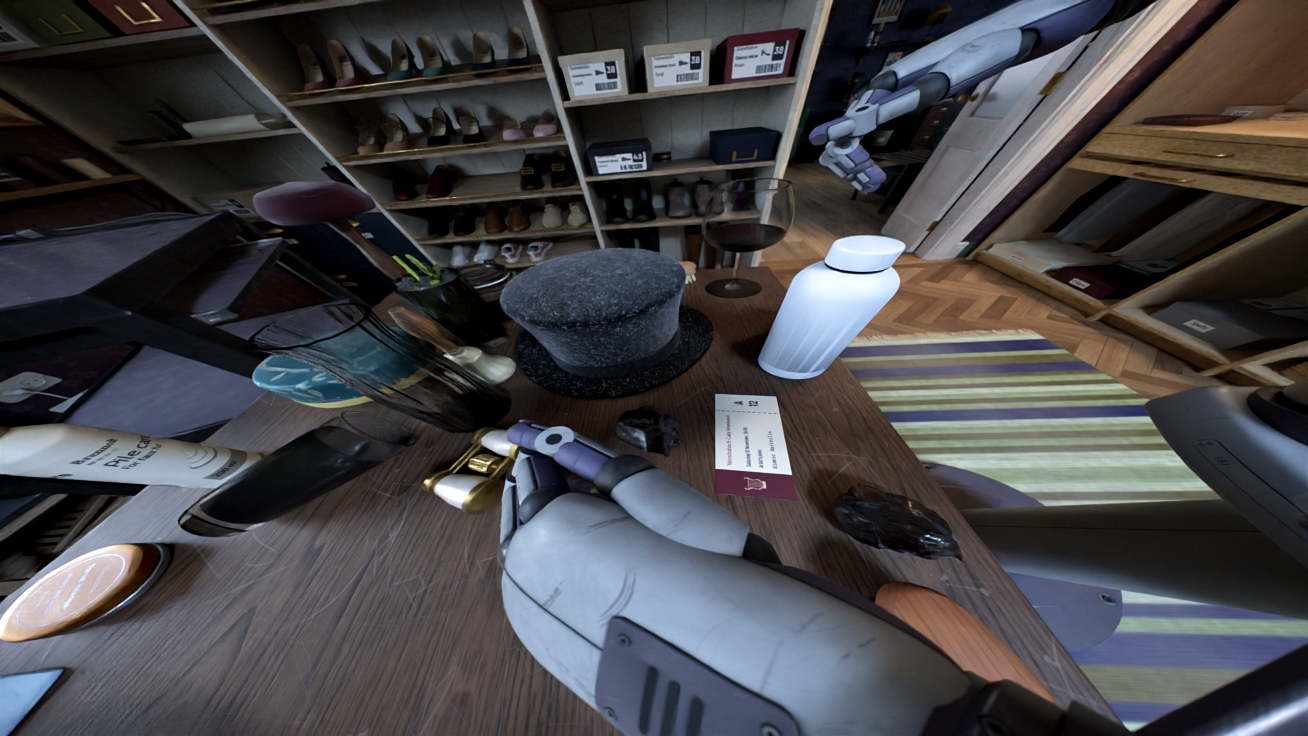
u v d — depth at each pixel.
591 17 1.075
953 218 1.850
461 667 0.193
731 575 0.077
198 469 0.281
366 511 0.276
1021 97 1.437
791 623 0.067
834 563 0.218
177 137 1.246
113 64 1.157
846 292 0.222
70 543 0.947
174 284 0.514
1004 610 0.192
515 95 1.272
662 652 0.069
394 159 1.256
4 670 0.210
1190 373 1.205
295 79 1.133
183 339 0.476
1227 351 1.169
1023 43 0.197
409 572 0.236
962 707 0.055
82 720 0.188
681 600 0.073
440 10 1.060
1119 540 0.456
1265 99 1.267
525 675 0.188
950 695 0.057
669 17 1.075
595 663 0.076
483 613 0.213
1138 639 0.675
